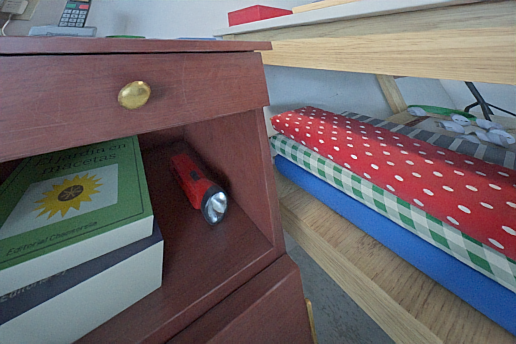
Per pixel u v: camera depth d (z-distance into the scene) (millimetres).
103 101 186
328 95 818
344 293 394
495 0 200
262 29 474
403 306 213
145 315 158
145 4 614
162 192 294
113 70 202
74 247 173
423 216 250
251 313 166
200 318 161
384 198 283
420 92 1239
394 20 269
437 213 237
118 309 160
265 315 170
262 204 237
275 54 447
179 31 626
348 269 258
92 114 178
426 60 234
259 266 197
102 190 241
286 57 418
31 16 456
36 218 201
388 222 278
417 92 1219
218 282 180
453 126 644
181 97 222
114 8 561
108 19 539
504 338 189
